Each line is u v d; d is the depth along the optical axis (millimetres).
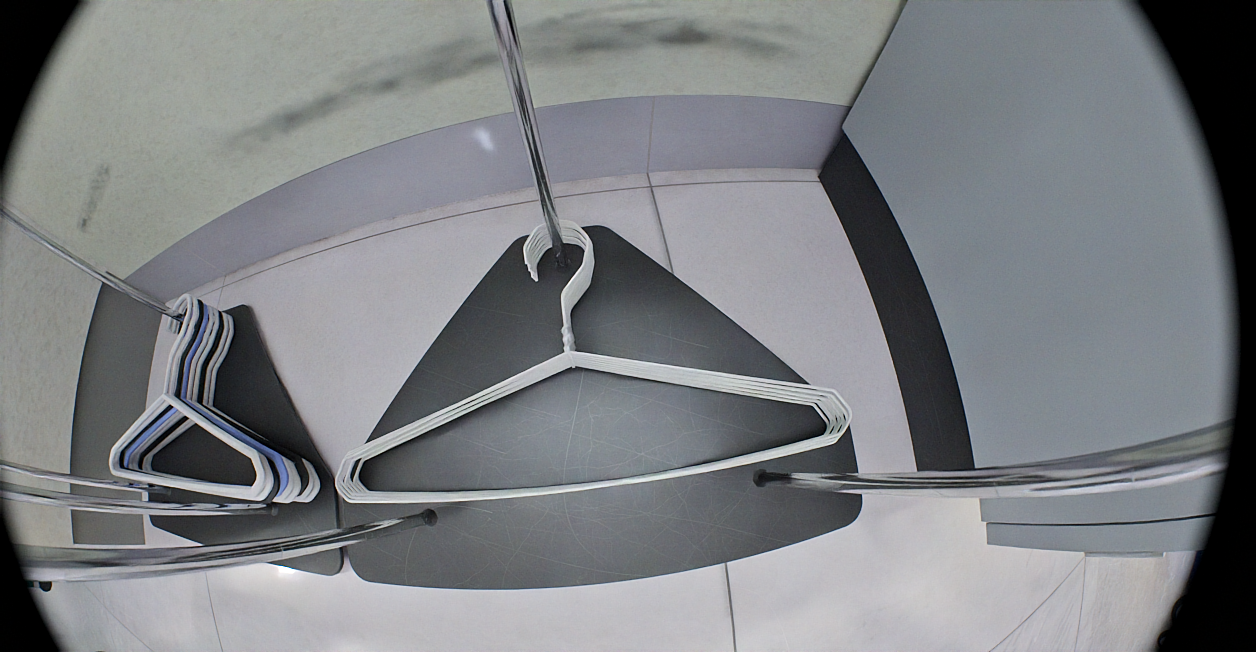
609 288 310
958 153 167
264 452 218
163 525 225
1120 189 56
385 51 184
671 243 337
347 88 201
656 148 332
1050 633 160
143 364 293
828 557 244
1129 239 58
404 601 238
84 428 161
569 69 237
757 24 203
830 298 317
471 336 299
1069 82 63
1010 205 137
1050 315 121
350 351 310
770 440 267
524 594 244
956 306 203
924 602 218
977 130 144
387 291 329
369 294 329
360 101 216
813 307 314
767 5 186
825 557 245
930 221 214
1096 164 67
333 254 348
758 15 195
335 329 318
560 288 311
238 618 211
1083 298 95
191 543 233
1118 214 61
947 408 225
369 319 320
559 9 187
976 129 144
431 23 176
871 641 213
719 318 300
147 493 246
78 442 146
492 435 273
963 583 218
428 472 264
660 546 245
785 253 333
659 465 264
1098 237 78
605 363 263
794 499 252
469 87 236
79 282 162
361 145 258
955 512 244
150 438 227
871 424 278
